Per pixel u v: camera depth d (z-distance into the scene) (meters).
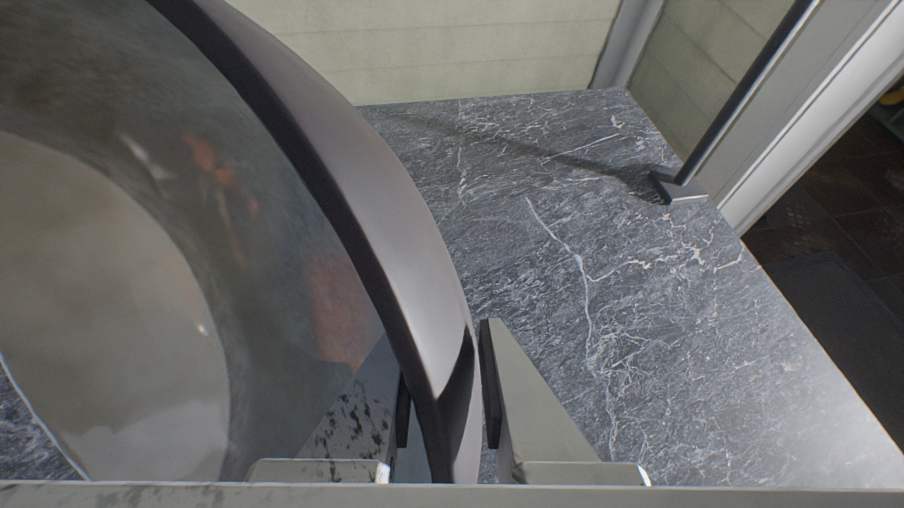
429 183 0.576
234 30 0.072
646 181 0.619
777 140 1.049
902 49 0.893
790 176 1.170
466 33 1.309
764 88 1.044
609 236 0.554
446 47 1.326
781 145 1.060
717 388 0.452
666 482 0.395
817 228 1.802
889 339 1.517
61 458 0.360
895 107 2.243
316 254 0.196
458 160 0.606
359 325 0.198
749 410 0.442
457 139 0.630
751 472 0.407
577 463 0.063
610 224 0.566
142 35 0.136
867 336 1.516
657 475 0.398
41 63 0.151
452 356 0.089
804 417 0.443
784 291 1.592
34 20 0.133
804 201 1.888
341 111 0.089
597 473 0.062
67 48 0.146
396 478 0.185
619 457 0.404
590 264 0.526
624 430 0.418
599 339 0.470
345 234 0.073
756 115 1.075
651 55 1.399
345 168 0.074
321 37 1.209
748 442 0.423
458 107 0.672
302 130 0.069
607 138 0.665
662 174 0.612
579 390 0.436
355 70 1.312
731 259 0.552
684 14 1.244
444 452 0.083
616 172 0.623
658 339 0.477
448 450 0.083
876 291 1.642
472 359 0.105
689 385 0.451
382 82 1.365
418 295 0.080
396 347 0.077
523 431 0.073
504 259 0.518
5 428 0.369
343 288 0.195
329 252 0.191
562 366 0.449
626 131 0.679
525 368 0.089
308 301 0.211
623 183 0.612
